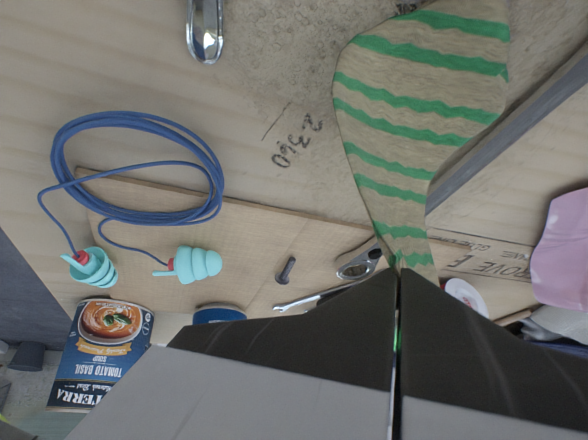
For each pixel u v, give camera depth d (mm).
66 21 116
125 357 319
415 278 79
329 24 117
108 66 130
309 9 113
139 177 185
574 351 386
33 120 152
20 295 2101
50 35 120
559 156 173
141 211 206
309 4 112
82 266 226
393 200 113
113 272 249
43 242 245
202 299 335
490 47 113
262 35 120
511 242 250
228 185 192
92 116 139
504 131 148
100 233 224
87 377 296
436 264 271
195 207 202
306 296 330
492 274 299
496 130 151
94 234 228
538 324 370
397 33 109
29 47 124
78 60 128
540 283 282
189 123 154
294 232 228
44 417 3101
